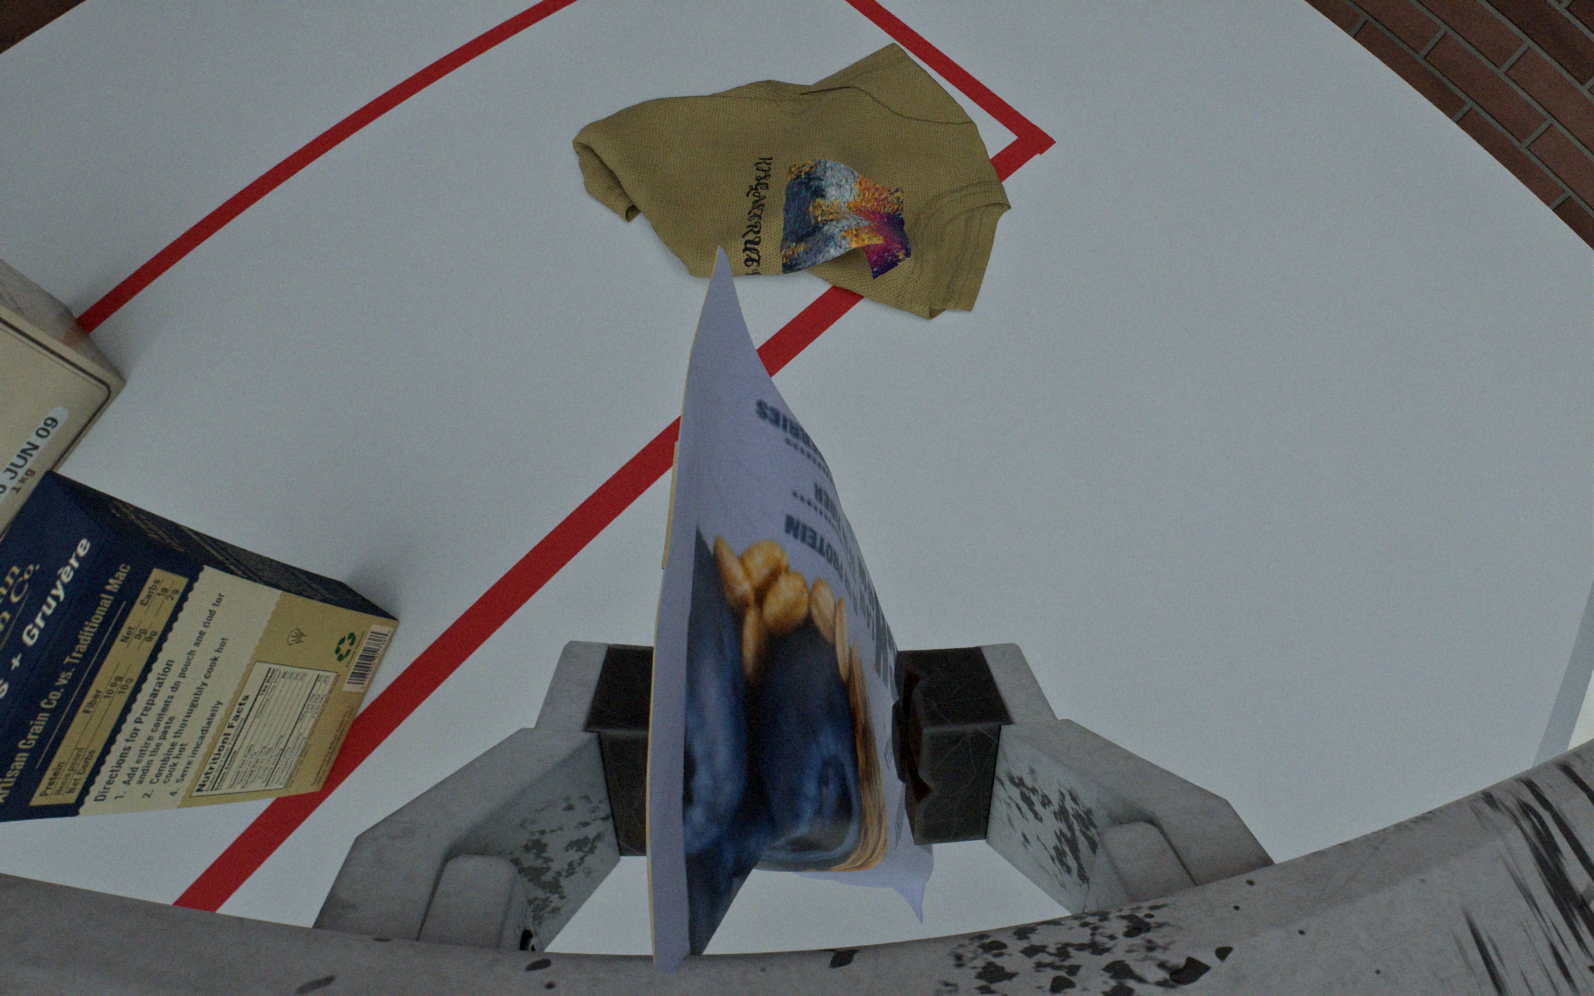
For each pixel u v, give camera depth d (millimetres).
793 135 510
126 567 136
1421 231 680
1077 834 67
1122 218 579
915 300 481
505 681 311
